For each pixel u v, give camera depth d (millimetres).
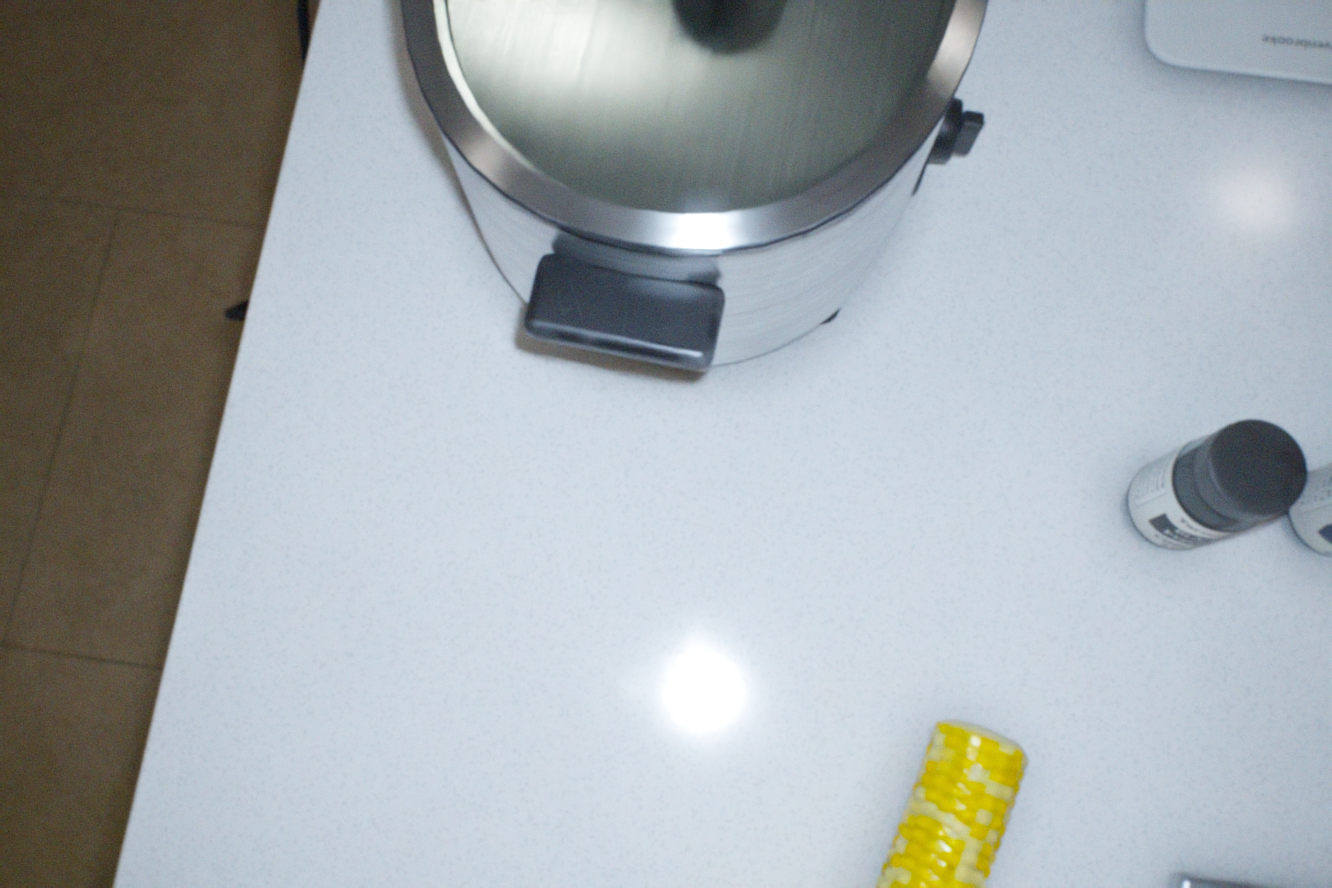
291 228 655
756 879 578
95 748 1480
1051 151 664
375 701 597
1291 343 639
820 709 596
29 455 1564
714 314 486
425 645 603
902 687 598
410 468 624
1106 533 616
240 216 1639
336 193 659
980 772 543
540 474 623
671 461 625
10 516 1546
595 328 484
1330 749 591
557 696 598
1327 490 569
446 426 629
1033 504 619
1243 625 605
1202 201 657
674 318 485
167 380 1587
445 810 585
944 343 639
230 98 1680
